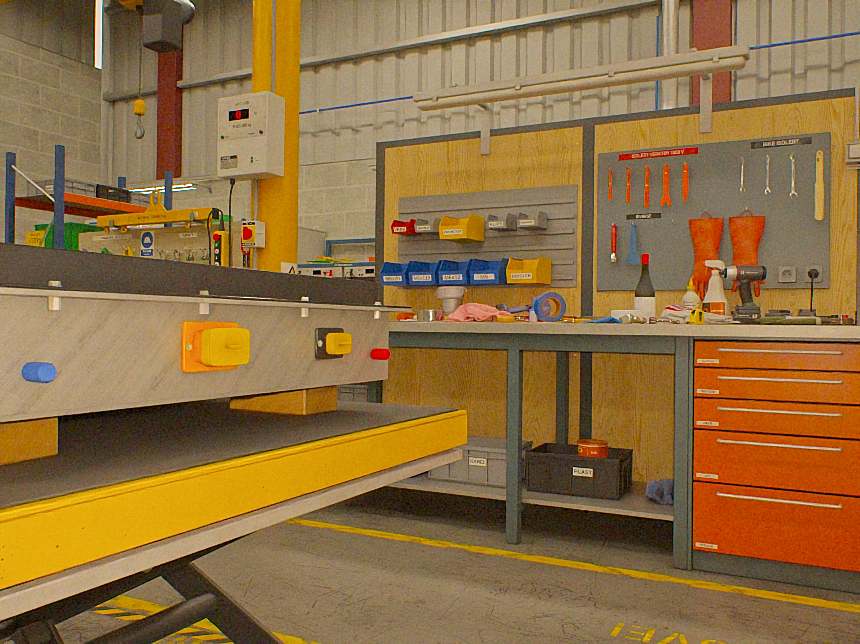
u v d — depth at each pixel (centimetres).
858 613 240.9
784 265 331.9
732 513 274.9
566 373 369.9
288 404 139.0
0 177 811.2
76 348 86.0
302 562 286.1
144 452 96.4
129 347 92.5
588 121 373.4
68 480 78.9
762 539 270.3
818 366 262.8
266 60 393.7
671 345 285.3
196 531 89.7
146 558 81.8
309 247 746.2
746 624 230.8
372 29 762.1
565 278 376.5
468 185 402.5
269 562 285.6
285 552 298.4
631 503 310.2
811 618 236.2
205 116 866.1
